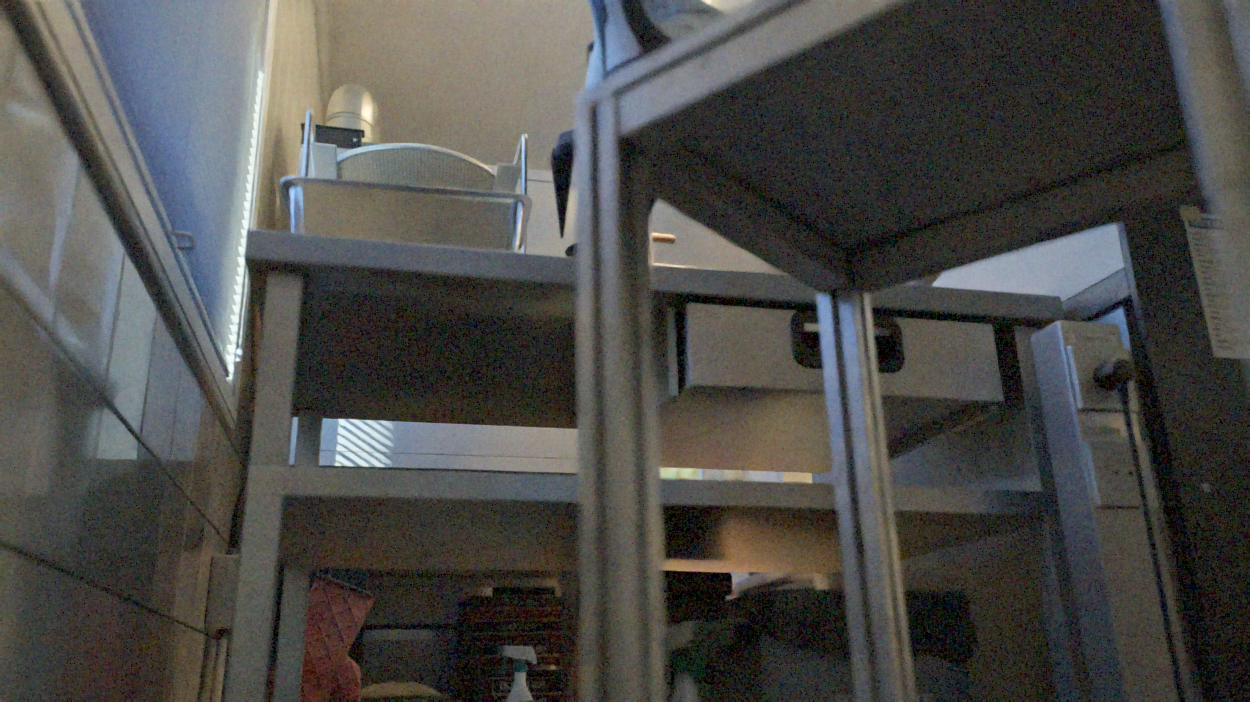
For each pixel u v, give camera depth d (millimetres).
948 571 1710
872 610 907
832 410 981
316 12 3651
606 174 724
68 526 1034
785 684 1247
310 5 3450
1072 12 668
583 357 695
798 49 637
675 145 796
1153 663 1162
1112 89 755
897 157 840
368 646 3661
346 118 2621
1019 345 1407
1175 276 1332
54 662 1019
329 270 1191
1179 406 1266
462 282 1232
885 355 1363
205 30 1590
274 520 1097
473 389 1660
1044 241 916
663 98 706
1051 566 1312
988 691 1588
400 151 1657
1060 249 1459
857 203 916
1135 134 816
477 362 1527
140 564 1364
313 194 1263
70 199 981
